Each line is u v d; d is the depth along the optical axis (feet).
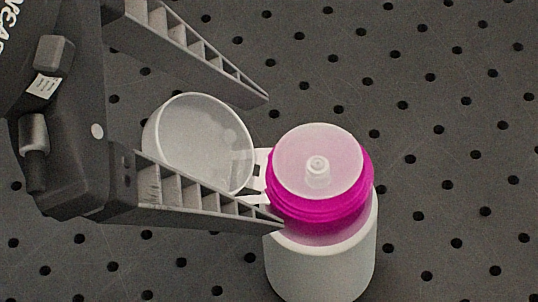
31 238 2.196
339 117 2.308
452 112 2.304
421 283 2.117
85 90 1.514
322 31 2.418
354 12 2.441
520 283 2.108
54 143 1.474
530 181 2.217
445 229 2.172
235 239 2.179
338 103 2.325
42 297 2.131
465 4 2.441
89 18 1.568
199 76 1.835
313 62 2.379
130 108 2.338
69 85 1.491
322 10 2.450
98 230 2.199
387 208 2.199
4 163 2.284
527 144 2.259
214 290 2.143
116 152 1.545
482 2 2.442
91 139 1.493
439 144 2.267
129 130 2.312
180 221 1.679
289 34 2.417
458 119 2.295
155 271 2.151
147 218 1.619
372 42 2.399
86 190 1.469
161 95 2.352
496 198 2.201
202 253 2.166
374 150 2.266
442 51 2.381
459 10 2.433
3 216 2.222
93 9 1.581
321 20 2.433
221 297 2.119
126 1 1.730
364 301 2.104
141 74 2.397
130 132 2.309
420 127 2.289
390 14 2.434
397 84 2.343
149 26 1.701
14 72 1.315
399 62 2.370
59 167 1.478
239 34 2.422
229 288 2.127
